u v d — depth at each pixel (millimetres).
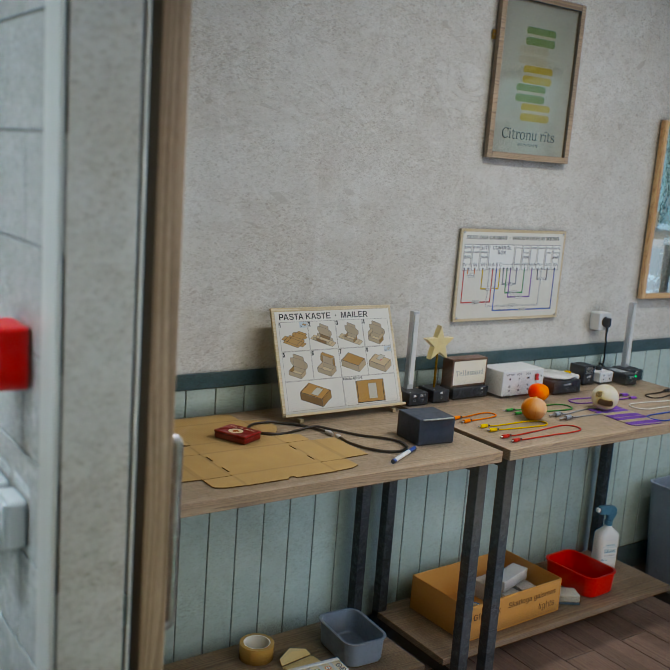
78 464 1189
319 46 2611
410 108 2838
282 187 2630
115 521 1235
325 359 2706
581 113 3280
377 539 3106
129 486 1243
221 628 2803
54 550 1193
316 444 2415
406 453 2379
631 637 3372
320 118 2659
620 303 3616
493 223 3137
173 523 1368
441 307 3074
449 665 2823
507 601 3012
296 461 2265
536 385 3069
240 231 2579
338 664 2611
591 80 3276
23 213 1251
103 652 1264
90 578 1231
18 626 1360
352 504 3011
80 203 1124
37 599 1250
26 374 1245
